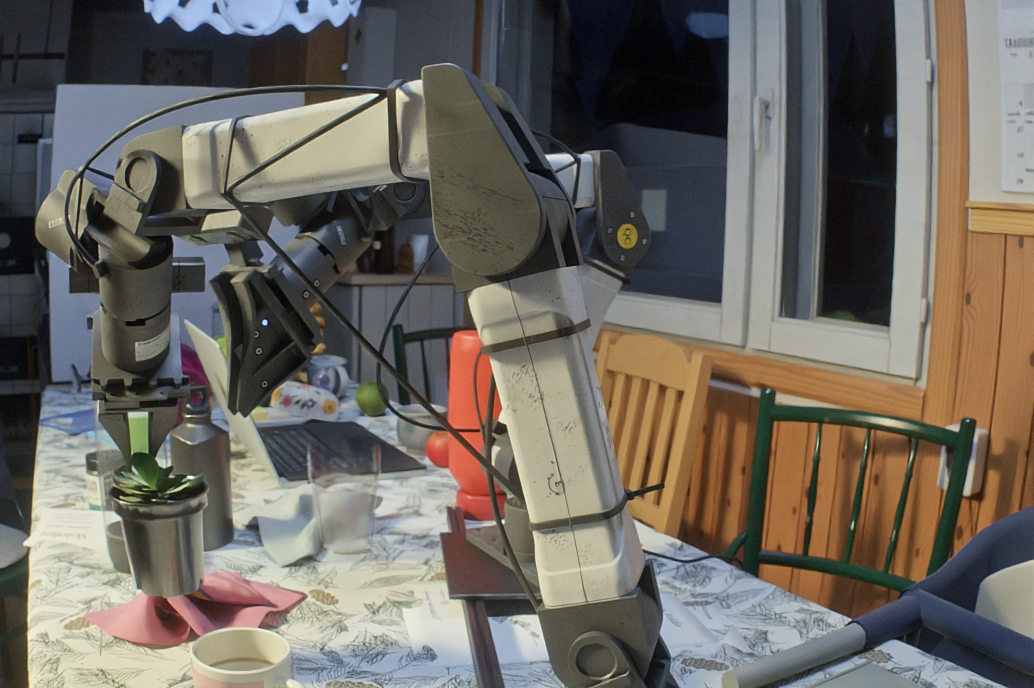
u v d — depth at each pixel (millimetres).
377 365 821
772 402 1566
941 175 1502
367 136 523
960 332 1501
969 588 905
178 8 1521
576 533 520
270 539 1063
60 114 2216
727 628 873
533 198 481
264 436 1559
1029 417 1371
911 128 1540
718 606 930
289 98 2600
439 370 3125
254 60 4219
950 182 1486
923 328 1573
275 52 3885
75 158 2264
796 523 1857
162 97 2380
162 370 654
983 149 1431
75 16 4494
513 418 523
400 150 514
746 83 1898
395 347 2410
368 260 3071
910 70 1525
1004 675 741
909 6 1504
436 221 497
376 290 2956
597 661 512
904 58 1533
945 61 1461
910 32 1512
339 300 3029
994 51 1380
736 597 951
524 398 519
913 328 1575
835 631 795
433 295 3072
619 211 932
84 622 782
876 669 761
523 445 523
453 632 854
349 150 528
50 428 1549
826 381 1776
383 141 519
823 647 771
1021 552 905
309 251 786
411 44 3373
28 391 4001
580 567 518
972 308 1468
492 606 922
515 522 961
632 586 515
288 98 2598
